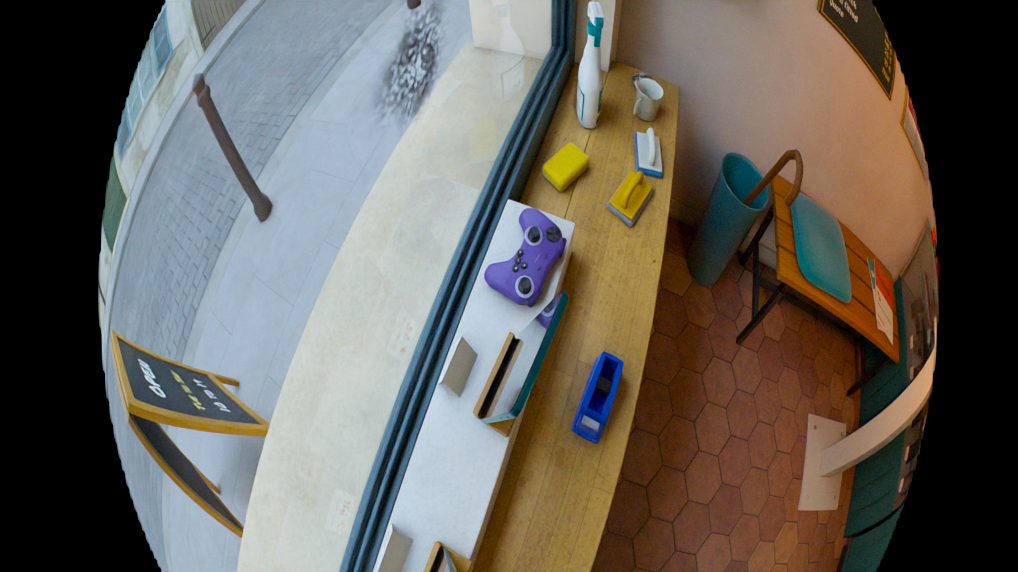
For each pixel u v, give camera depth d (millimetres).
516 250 668
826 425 1111
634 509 1122
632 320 689
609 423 619
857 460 781
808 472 1049
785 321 1340
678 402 1255
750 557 979
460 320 633
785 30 705
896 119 470
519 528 557
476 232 678
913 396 407
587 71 776
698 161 1289
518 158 764
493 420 462
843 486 975
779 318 1348
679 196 1467
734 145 1145
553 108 900
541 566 530
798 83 801
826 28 570
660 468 1172
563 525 556
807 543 927
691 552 1033
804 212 970
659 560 1038
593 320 693
